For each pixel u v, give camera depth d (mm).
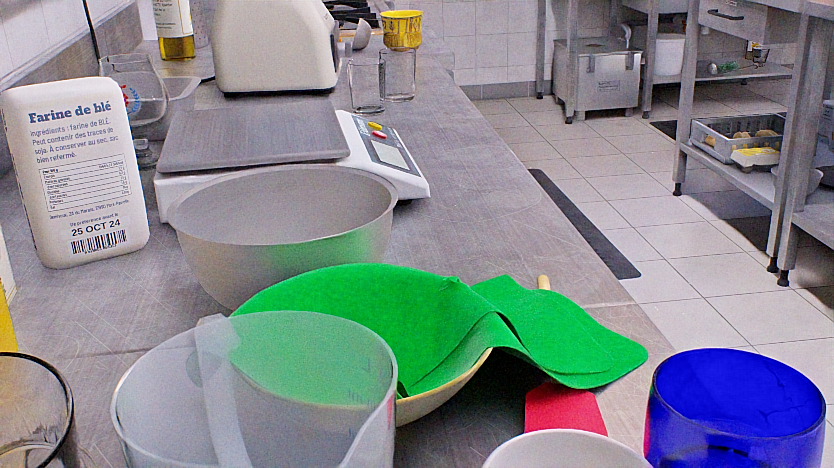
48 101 764
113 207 823
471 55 5031
